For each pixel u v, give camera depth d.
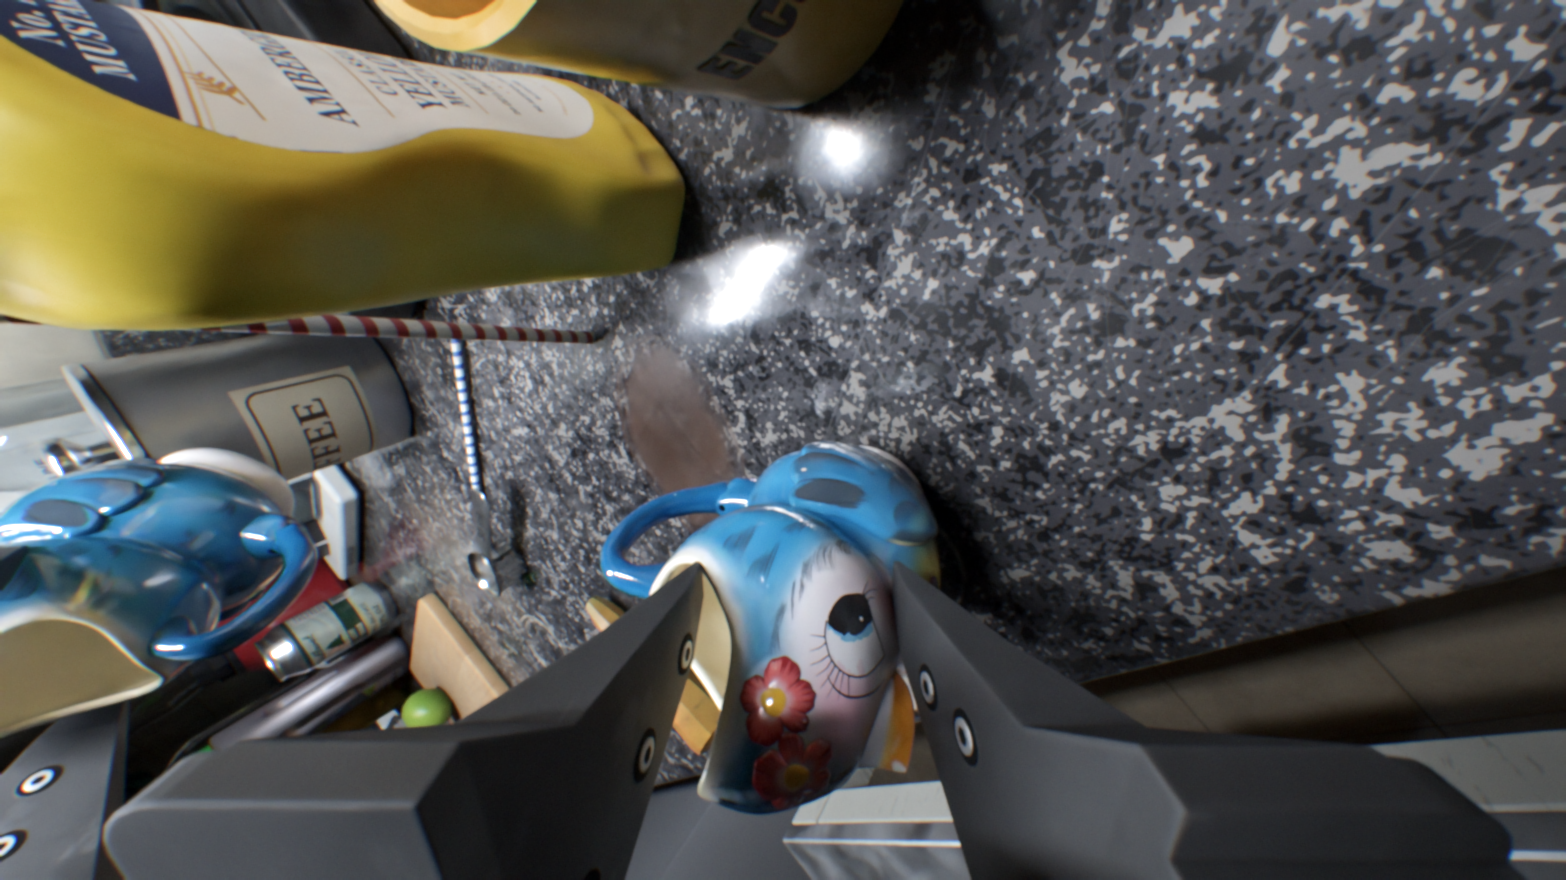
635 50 0.088
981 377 0.152
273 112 0.095
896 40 0.131
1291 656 0.946
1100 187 0.120
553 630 0.410
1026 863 0.066
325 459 0.357
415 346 0.345
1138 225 0.119
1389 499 0.114
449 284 0.132
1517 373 0.098
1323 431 0.116
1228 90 0.103
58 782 0.153
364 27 0.217
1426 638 0.832
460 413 0.348
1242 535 0.132
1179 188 0.113
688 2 0.082
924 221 0.144
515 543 0.383
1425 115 0.092
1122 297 0.126
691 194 0.181
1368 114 0.095
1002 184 0.130
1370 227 0.100
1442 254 0.097
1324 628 0.901
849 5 0.110
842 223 0.156
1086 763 0.053
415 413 0.390
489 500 0.378
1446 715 0.857
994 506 0.166
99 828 0.146
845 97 0.142
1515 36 0.084
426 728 0.059
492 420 0.327
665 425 0.238
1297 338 0.112
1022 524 0.163
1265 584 0.133
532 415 0.298
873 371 0.170
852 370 0.174
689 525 0.258
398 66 0.132
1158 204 0.116
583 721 0.068
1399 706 0.887
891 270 0.154
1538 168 0.088
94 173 0.078
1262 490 0.126
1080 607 0.163
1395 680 0.876
